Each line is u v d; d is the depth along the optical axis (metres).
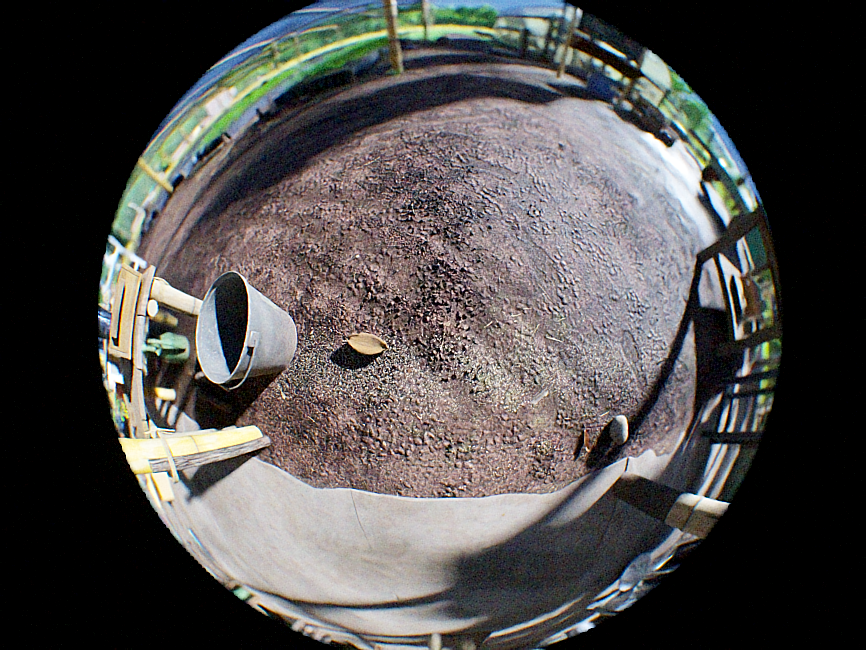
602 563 0.342
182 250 0.715
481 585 0.382
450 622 0.275
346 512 0.474
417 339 0.589
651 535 0.327
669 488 0.241
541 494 0.491
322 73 0.990
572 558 0.389
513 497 0.490
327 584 0.346
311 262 0.642
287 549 0.393
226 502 0.414
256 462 0.494
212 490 0.416
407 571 0.411
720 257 0.473
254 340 0.363
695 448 0.441
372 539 0.450
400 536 0.458
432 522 0.474
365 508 0.482
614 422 0.509
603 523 0.427
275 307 0.510
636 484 0.377
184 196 0.927
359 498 0.490
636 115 1.174
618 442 0.479
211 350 0.388
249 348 0.363
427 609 0.325
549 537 0.439
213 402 0.500
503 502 0.487
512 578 0.386
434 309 0.606
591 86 1.092
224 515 0.381
